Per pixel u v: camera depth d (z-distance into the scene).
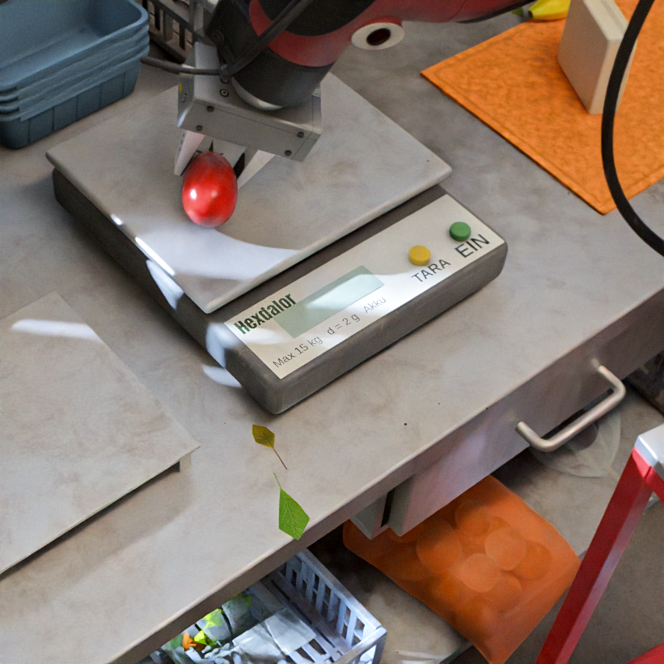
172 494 1.119
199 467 1.134
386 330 1.154
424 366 1.193
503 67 1.412
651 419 2.001
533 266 1.260
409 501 1.239
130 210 1.178
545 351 1.204
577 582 1.394
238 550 1.091
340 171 1.206
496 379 1.186
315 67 0.999
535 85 1.397
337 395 1.175
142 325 1.217
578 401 1.352
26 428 1.105
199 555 1.088
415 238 1.191
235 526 1.103
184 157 1.140
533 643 2.039
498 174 1.327
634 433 1.987
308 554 1.732
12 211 1.295
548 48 1.433
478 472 1.305
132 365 1.192
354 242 1.188
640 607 2.072
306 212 1.177
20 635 1.049
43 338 1.156
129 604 1.064
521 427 1.281
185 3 1.455
